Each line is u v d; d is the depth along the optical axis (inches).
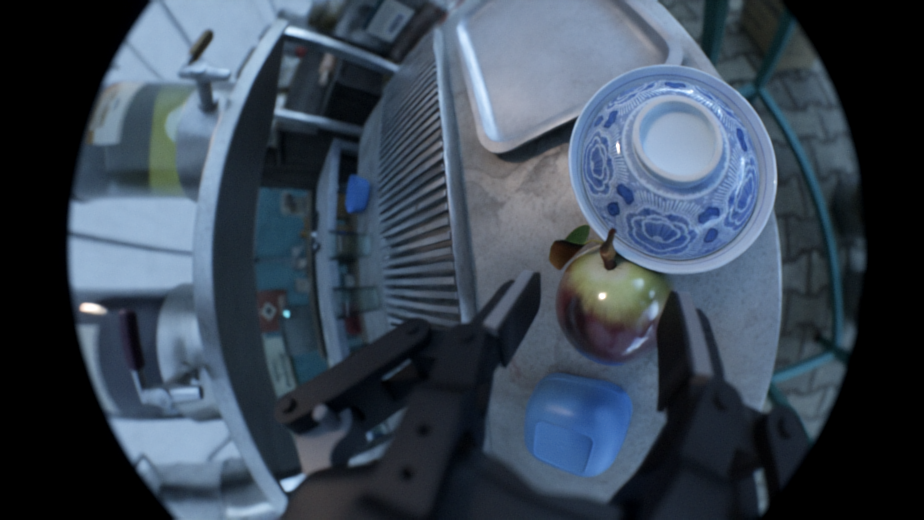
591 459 3.83
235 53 40.30
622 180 2.97
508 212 8.31
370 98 22.17
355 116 24.78
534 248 7.52
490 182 8.93
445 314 10.98
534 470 6.74
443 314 11.11
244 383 6.38
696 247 2.38
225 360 5.06
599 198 3.66
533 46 6.75
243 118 6.91
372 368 2.02
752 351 2.17
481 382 2.39
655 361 4.34
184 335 4.33
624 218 3.21
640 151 2.46
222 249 6.61
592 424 4.16
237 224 9.08
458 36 9.37
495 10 7.97
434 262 11.59
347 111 23.34
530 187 7.58
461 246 9.42
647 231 2.90
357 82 19.19
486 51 8.64
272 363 76.38
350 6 11.10
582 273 4.06
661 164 2.39
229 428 3.94
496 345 2.47
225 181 6.40
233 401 4.65
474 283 9.64
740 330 2.59
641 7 2.98
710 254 2.36
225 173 6.24
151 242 22.17
